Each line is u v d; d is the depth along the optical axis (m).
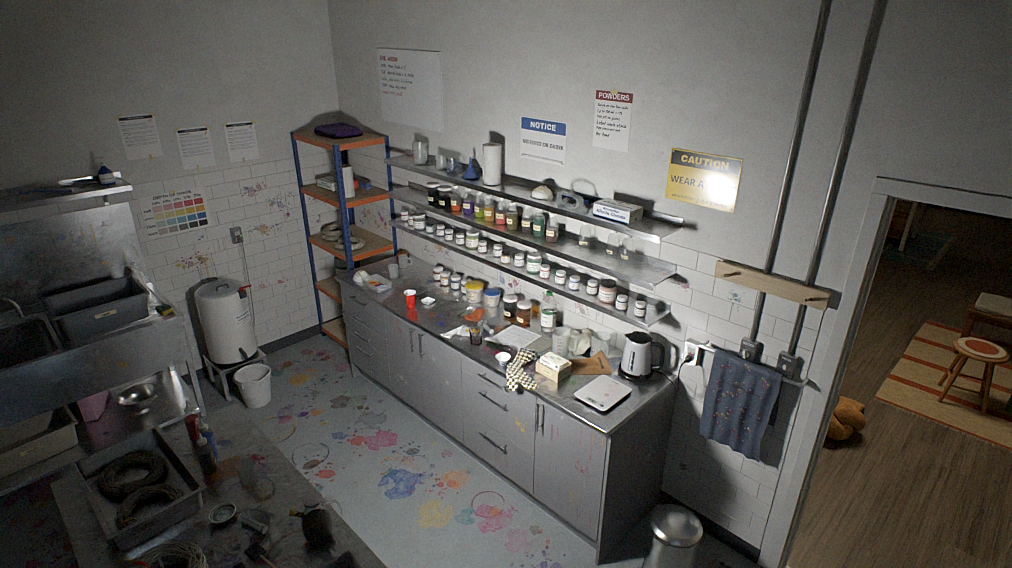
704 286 2.715
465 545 3.080
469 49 3.375
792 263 2.393
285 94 4.281
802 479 2.635
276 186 4.441
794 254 2.377
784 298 2.412
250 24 3.966
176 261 4.081
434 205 3.802
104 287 3.604
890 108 1.994
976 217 8.095
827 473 3.564
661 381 2.925
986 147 1.842
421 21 3.604
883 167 2.061
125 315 3.441
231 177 4.178
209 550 2.000
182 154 3.906
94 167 3.575
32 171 3.366
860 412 3.840
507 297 3.510
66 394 3.237
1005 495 3.400
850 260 2.230
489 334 3.358
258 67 4.088
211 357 4.184
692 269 2.737
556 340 3.296
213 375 4.414
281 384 4.426
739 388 2.658
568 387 2.878
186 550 1.902
